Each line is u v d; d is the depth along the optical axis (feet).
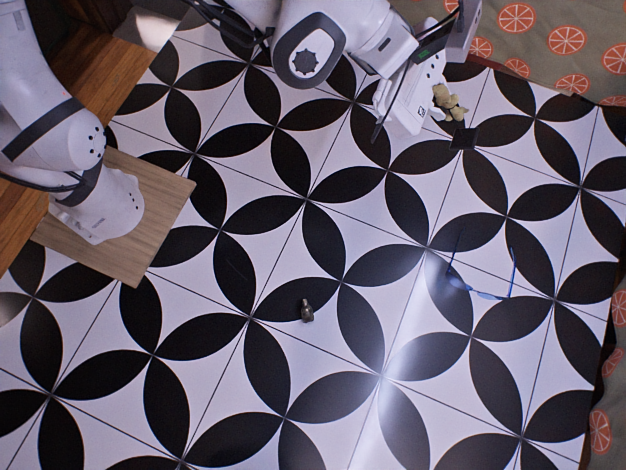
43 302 2.970
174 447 2.681
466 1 1.790
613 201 3.336
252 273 3.076
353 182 3.341
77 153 2.029
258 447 2.692
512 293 3.067
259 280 3.059
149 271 3.063
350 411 2.777
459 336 2.955
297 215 3.236
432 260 3.138
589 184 3.382
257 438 2.710
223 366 2.854
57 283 3.018
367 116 3.551
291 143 3.447
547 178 3.392
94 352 2.865
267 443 2.701
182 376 2.827
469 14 1.752
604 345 4.496
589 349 2.943
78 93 6.820
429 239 3.194
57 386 2.786
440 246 3.177
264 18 2.124
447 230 3.221
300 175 3.351
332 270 3.096
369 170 3.380
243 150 3.416
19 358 2.839
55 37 6.896
